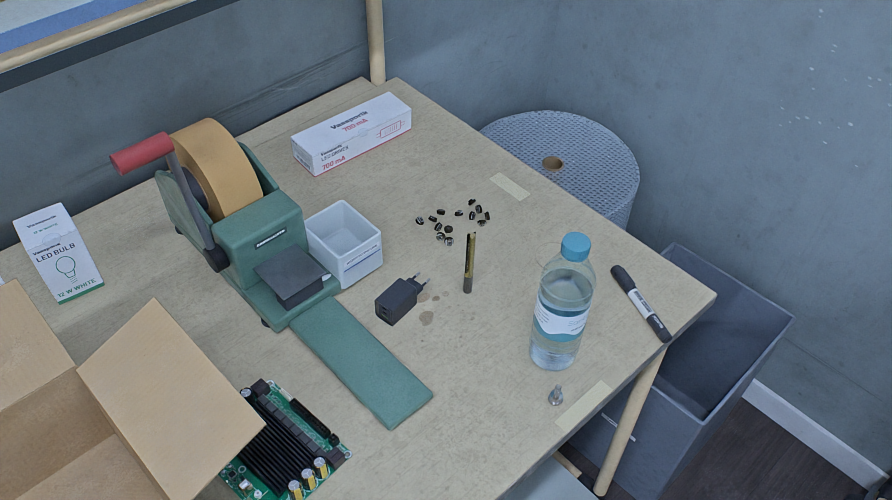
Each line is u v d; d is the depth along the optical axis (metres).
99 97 1.066
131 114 1.118
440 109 1.322
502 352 0.973
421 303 1.025
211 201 0.978
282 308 0.977
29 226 0.951
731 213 1.665
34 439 0.790
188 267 1.060
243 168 0.966
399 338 0.984
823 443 1.792
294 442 0.856
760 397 1.876
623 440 1.356
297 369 0.949
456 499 0.837
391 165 1.218
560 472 1.564
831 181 1.441
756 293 1.594
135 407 0.736
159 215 1.129
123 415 0.735
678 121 1.646
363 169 1.210
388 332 0.991
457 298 1.032
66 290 1.000
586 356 0.971
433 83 1.577
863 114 1.328
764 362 1.658
